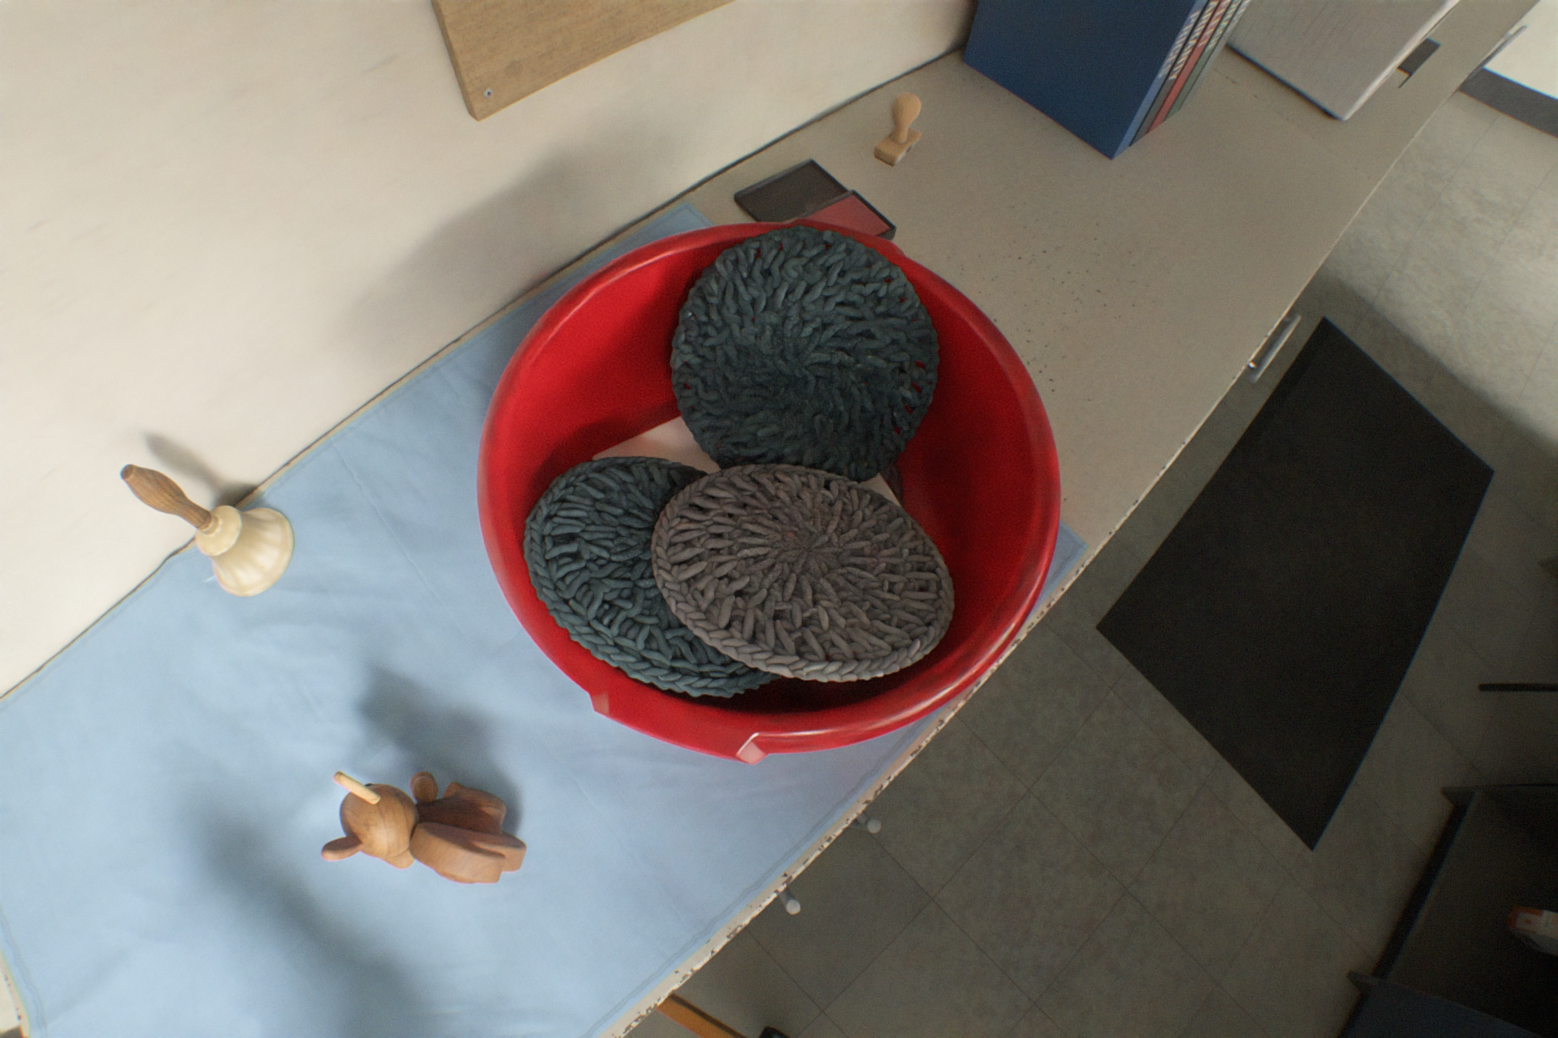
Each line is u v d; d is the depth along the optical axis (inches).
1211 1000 47.22
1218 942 49.00
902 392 20.08
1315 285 77.71
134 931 16.65
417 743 19.40
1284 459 66.39
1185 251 28.47
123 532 19.24
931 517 22.65
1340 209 30.88
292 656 20.16
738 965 48.15
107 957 16.32
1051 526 16.81
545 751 19.53
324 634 20.49
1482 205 88.32
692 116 25.30
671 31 21.43
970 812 52.98
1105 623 59.18
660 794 19.24
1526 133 96.87
